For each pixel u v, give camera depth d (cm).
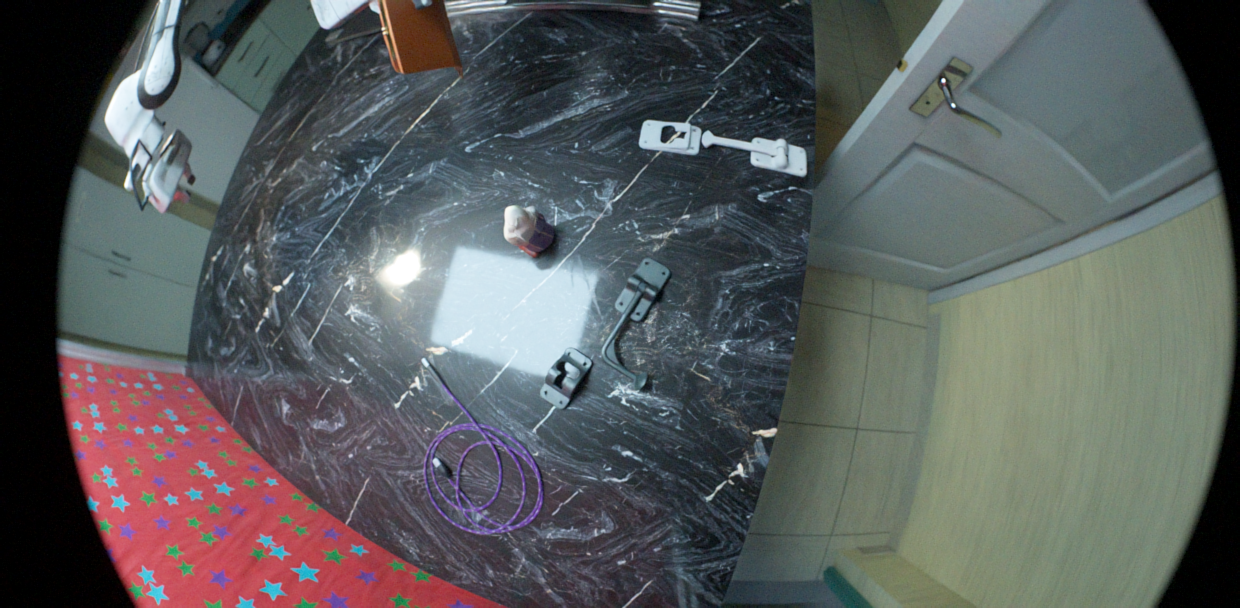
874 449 126.2
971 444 91.7
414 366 46.9
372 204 51.1
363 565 35.7
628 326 47.4
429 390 46.4
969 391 99.8
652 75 53.5
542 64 54.5
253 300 49.3
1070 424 50.3
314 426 45.4
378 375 46.8
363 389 46.4
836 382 130.8
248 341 47.9
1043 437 59.7
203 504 20.8
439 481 44.4
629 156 51.0
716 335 47.0
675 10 54.1
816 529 121.9
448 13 57.2
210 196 98.0
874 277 134.6
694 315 47.5
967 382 102.0
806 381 131.2
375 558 38.9
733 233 49.0
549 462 44.9
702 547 42.8
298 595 21.7
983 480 80.1
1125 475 24.7
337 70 58.2
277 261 50.3
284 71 128.7
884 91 47.4
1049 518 46.5
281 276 49.8
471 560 42.5
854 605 88.8
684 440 45.1
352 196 51.6
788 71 53.7
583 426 45.6
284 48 118.2
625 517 43.6
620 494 44.1
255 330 48.2
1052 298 65.0
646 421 45.6
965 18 24.7
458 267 49.0
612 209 49.8
